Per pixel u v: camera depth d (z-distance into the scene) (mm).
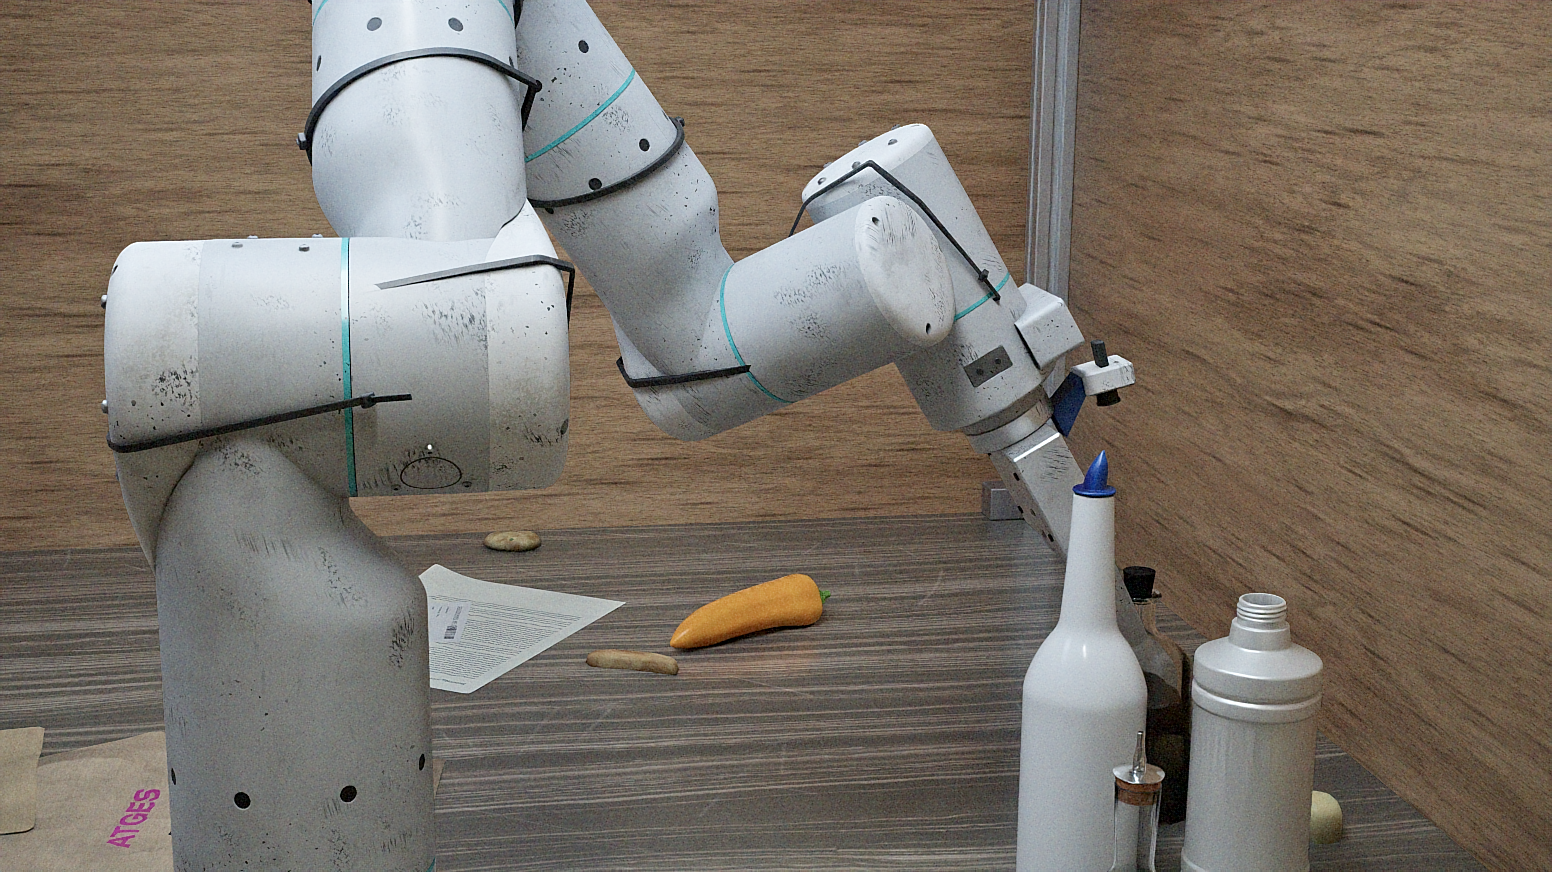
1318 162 1594
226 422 871
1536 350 1297
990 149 2187
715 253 1303
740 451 2212
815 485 2236
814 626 1873
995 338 1334
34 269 2034
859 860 1380
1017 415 1363
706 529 2196
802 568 2056
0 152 2004
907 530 2200
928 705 1674
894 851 1395
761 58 2120
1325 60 1577
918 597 1964
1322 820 1410
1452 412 1403
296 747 906
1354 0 1526
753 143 2139
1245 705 1248
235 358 867
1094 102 2098
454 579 1999
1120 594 1399
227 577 887
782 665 1767
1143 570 1427
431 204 929
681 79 2110
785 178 2153
